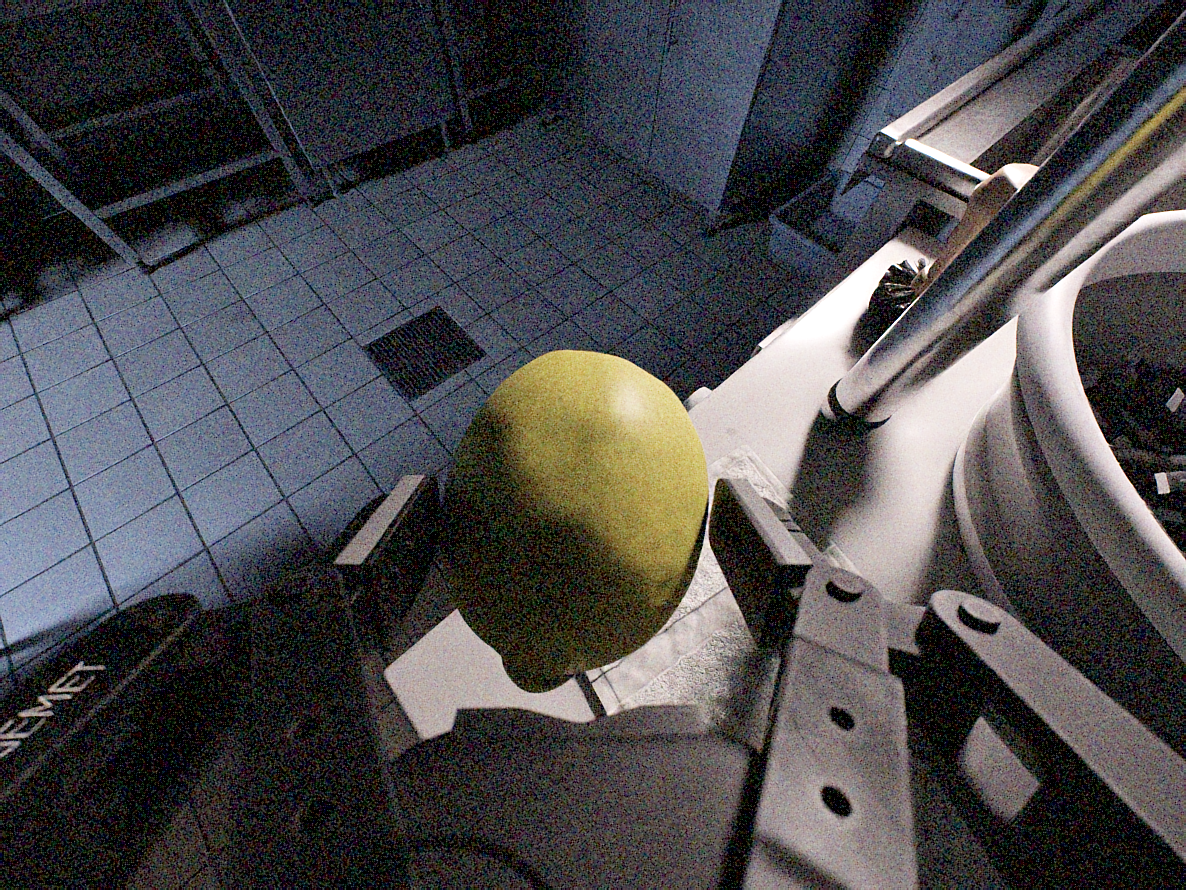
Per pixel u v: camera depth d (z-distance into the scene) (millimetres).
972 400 320
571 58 1647
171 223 1657
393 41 1529
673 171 1604
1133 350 277
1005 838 55
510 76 1920
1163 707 174
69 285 1482
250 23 1271
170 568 1043
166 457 1184
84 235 1607
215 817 825
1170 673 154
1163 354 294
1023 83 518
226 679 62
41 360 1326
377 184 1825
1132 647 167
